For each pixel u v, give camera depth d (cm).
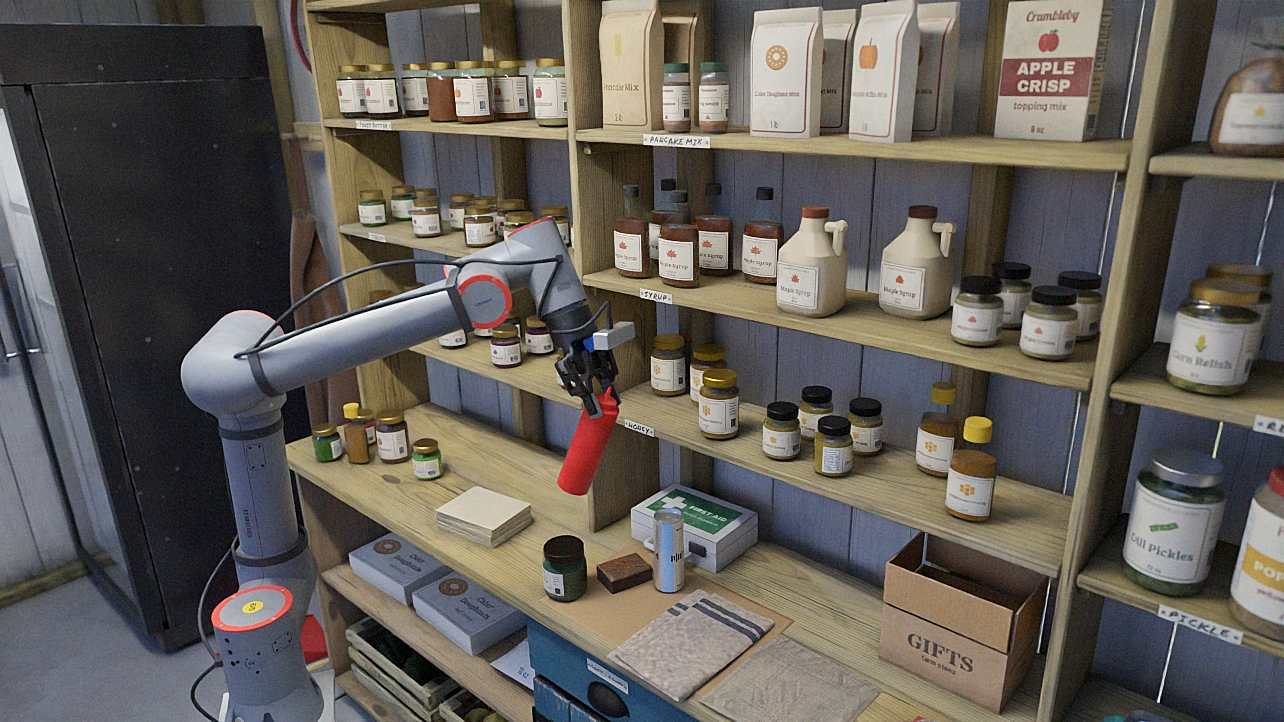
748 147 127.6
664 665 138.1
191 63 243.5
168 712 252.7
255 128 260.5
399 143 228.5
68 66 221.9
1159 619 135.0
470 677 195.5
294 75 276.1
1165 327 123.3
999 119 116.3
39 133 221.3
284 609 129.3
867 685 134.2
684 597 157.8
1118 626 139.8
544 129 157.4
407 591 221.1
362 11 208.7
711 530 166.9
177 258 251.7
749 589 159.8
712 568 165.0
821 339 164.4
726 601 155.1
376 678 237.7
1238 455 121.4
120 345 245.1
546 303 128.5
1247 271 101.4
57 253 228.9
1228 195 114.0
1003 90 114.9
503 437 228.2
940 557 144.6
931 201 142.1
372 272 230.6
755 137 128.0
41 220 224.6
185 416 263.0
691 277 148.1
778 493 182.4
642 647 142.5
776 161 160.6
